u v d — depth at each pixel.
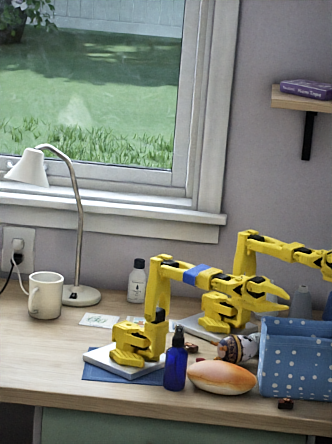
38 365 2.844
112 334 2.877
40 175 2.984
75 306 3.212
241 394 2.777
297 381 2.758
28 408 3.477
